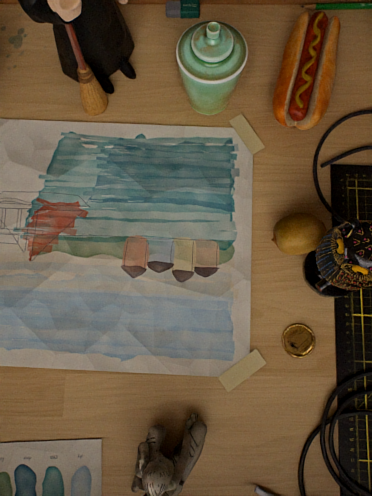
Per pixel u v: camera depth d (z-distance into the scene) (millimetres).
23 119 525
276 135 517
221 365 457
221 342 462
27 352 462
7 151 514
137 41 547
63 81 536
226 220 493
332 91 529
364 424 442
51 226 493
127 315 470
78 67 466
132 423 447
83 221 494
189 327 466
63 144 515
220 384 455
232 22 552
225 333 465
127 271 481
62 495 432
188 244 487
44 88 534
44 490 433
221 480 435
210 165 507
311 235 443
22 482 435
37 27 553
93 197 500
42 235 491
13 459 439
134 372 456
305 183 503
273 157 511
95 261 484
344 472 428
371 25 549
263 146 511
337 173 502
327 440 442
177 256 484
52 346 463
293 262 483
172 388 455
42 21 420
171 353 460
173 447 442
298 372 457
